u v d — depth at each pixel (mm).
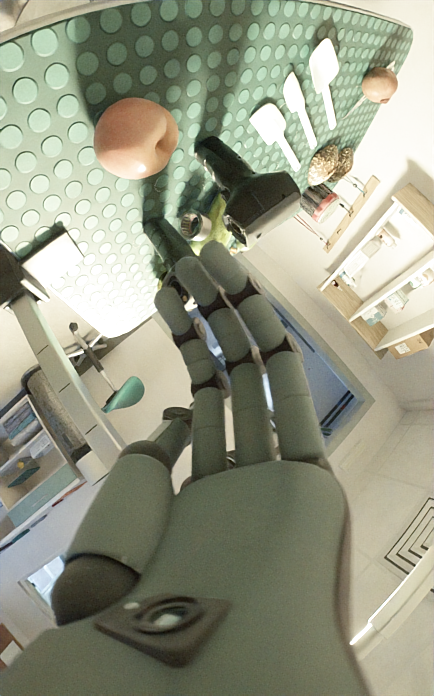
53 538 1645
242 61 204
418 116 751
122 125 154
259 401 104
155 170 199
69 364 241
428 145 811
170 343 2216
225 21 150
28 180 176
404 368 1927
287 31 188
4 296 229
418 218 930
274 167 445
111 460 207
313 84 293
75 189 223
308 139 417
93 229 287
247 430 95
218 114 259
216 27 153
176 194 342
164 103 205
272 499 54
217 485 73
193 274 115
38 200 200
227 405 2107
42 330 233
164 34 138
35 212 208
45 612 1425
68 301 354
